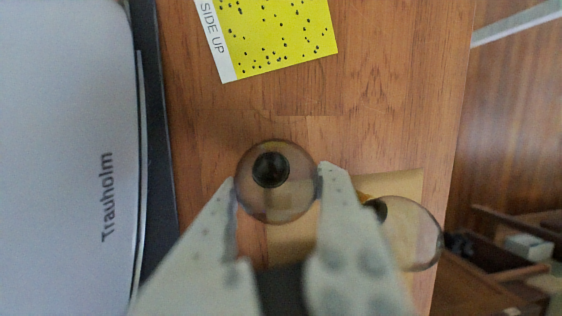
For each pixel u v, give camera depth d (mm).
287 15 125
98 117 79
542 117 1377
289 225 153
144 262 126
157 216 125
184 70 121
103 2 79
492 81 1243
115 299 106
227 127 132
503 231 1261
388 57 144
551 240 1007
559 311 930
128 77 94
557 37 1280
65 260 74
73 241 75
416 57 148
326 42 133
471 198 1383
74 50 68
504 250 1133
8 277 59
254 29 123
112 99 85
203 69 123
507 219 1188
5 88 53
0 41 52
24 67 56
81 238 78
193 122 128
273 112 136
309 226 156
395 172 163
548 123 1399
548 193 1530
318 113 142
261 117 135
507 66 1244
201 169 134
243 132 134
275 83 133
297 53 131
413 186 168
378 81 146
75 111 69
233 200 95
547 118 1388
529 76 1292
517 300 767
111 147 87
